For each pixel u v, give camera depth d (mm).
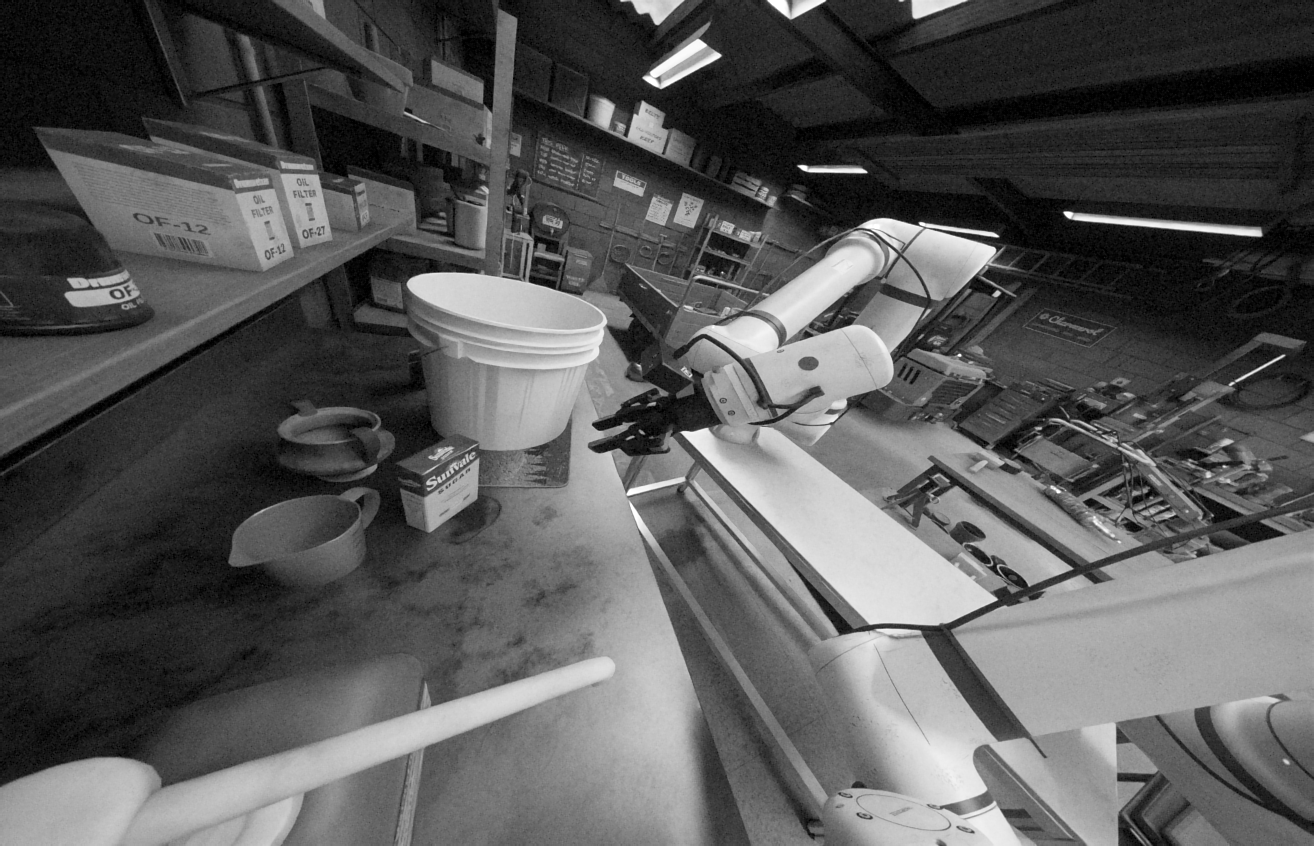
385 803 186
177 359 547
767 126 4525
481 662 393
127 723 287
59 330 191
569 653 427
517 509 585
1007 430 4105
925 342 3841
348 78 820
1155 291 3689
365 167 936
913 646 335
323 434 540
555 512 604
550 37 3357
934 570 913
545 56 3298
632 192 4562
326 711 198
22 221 170
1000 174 2514
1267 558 271
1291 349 2699
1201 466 3050
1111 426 3450
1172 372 3559
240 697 199
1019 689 279
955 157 2494
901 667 322
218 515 441
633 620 484
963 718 285
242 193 299
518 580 484
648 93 3896
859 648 348
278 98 728
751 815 880
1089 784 560
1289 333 3049
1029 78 2403
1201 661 249
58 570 354
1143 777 982
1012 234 4763
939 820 215
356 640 377
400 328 1115
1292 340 2674
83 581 352
